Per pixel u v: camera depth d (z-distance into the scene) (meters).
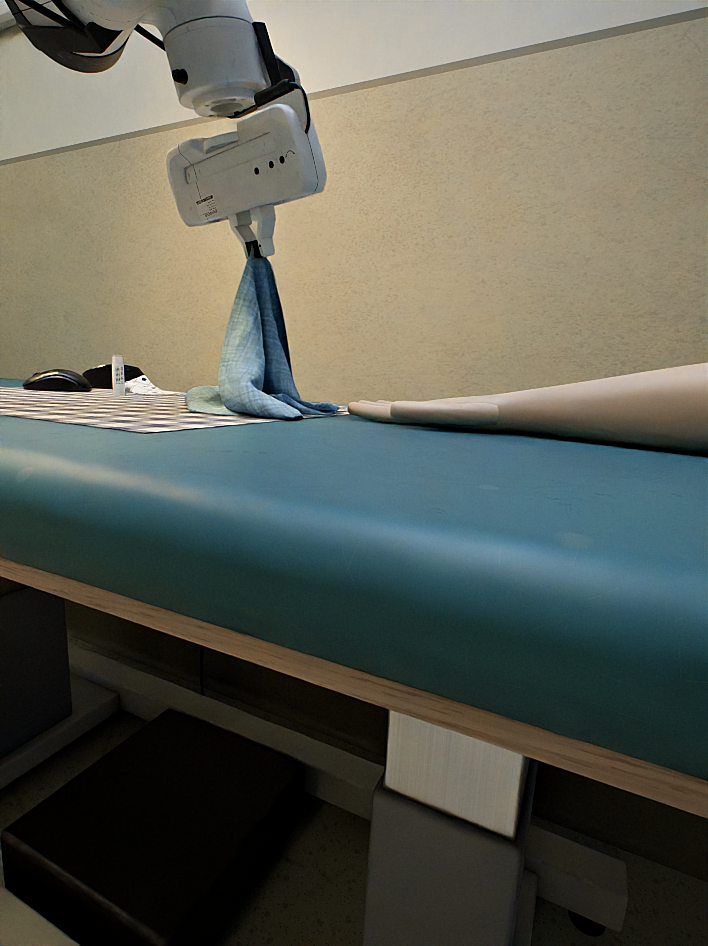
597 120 0.706
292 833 0.829
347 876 0.762
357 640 0.160
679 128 0.669
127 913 0.573
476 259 0.804
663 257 0.698
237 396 0.495
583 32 0.697
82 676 1.101
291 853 0.794
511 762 0.419
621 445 0.423
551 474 0.260
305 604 0.165
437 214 0.819
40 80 1.146
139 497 0.201
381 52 0.817
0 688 0.844
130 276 1.122
